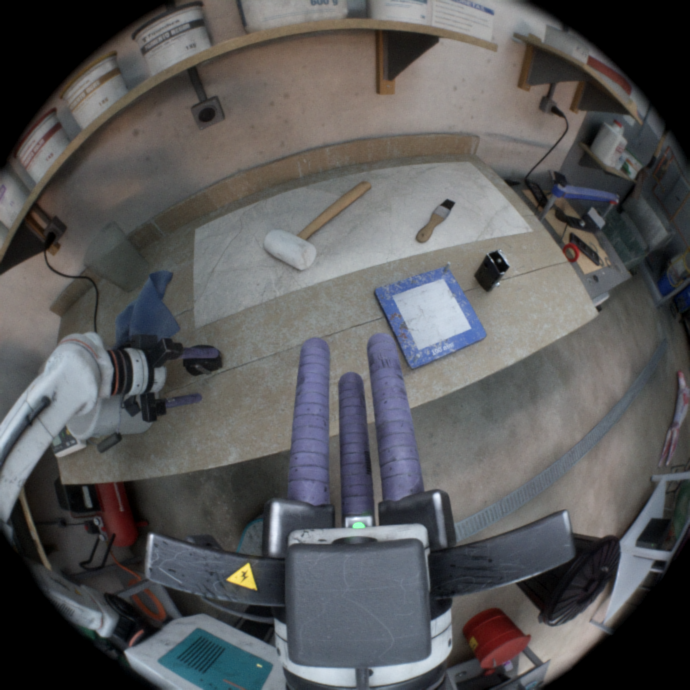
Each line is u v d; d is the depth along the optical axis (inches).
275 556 2.51
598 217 25.04
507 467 43.45
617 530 29.58
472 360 17.60
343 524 4.04
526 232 21.35
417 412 48.78
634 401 42.56
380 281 20.01
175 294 21.18
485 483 42.94
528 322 18.23
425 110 20.35
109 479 15.54
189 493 45.03
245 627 16.07
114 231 20.36
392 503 3.27
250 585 1.98
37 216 9.38
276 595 2.02
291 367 18.24
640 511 28.44
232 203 24.70
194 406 17.68
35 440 4.09
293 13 4.70
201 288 20.97
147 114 10.77
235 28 6.31
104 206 16.58
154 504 43.72
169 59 4.58
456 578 1.99
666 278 41.36
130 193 17.62
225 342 19.18
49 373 5.54
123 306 21.56
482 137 24.66
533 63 9.29
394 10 4.89
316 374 5.01
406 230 21.52
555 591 16.16
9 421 2.82
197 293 20.84
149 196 19.55
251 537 33.36
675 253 42.19
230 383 18.11
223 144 18.62
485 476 43.43
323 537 2.50
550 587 18.43
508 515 39.82
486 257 17.04
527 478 41.99
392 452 3.80
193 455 16.45
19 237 7.39
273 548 2.59
